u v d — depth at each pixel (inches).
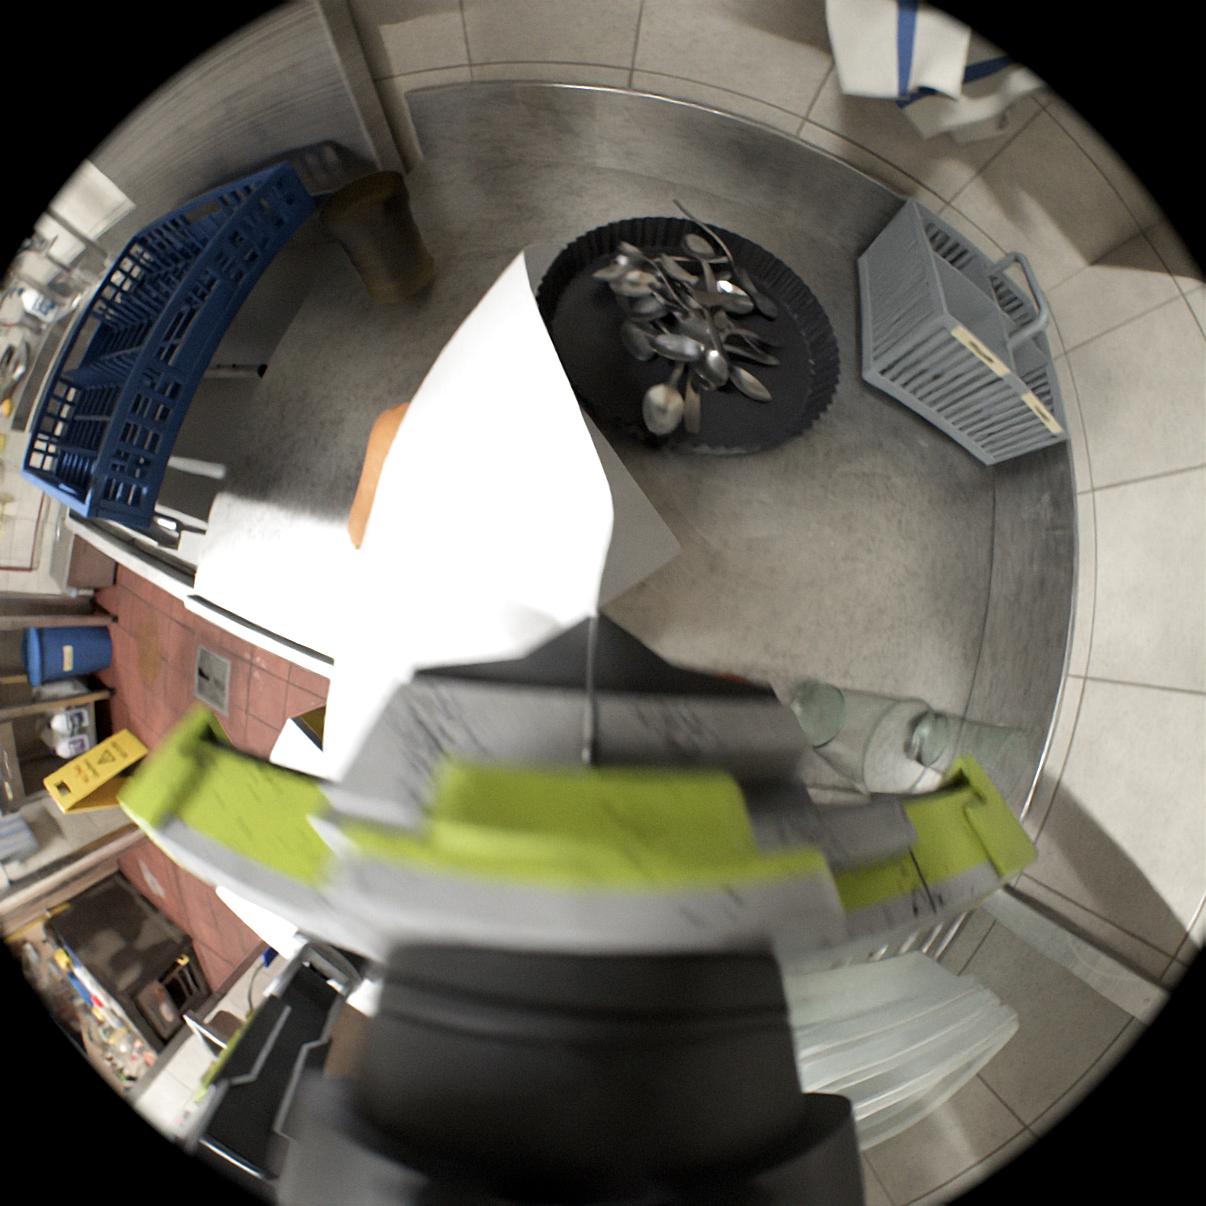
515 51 5.31
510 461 6.51
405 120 8.70
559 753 2.22
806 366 12.25
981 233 7.56
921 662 12.66
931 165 5.93
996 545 12.81
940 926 7.94
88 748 31.36
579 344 11.68
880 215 9.49
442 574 7.34
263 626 10.98
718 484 12.04
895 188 8.23
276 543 11.02
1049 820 7.18
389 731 2.19
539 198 11.58
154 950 27.53
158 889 38.64
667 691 2.95
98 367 6.91
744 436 12.05
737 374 11.79
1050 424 7.96
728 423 12.02
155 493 10.14
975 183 5.32
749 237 12.22
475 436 6.62
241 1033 3.48
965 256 8.41
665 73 6.30
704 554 12.01
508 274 6.54
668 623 11.93
